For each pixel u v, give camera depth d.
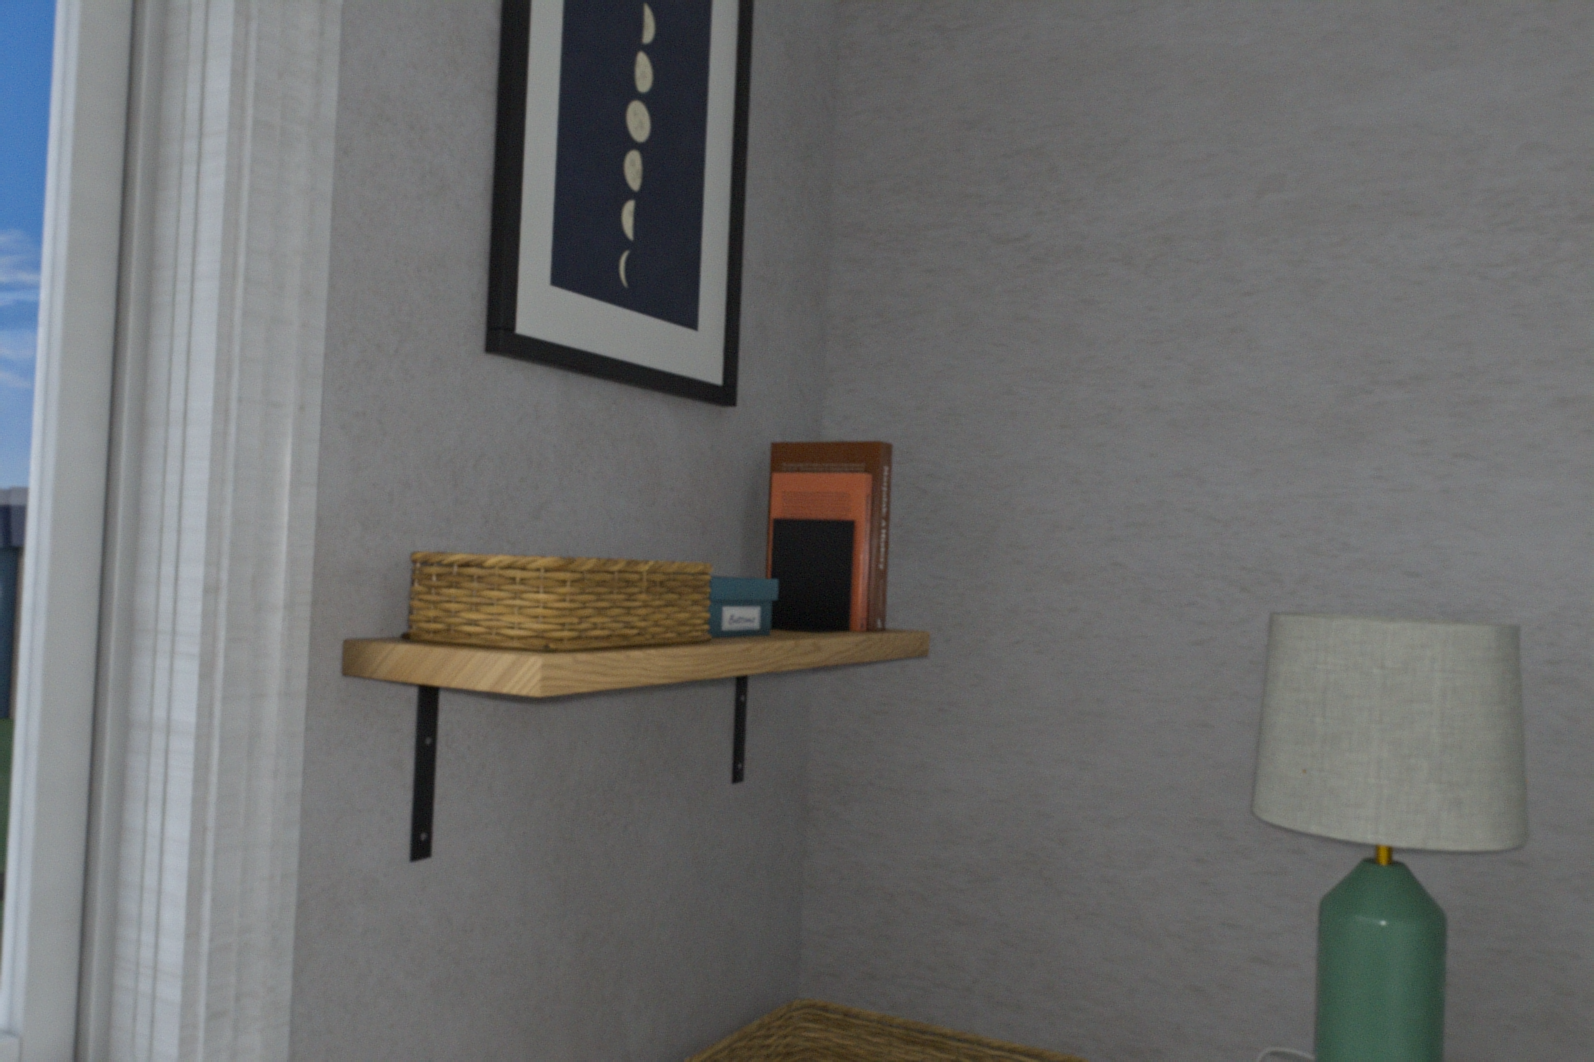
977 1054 1.597
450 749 1.210
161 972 0.983
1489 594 1.431
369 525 1.119
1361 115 1.514
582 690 1.038
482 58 1.226
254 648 1.005
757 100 1.659
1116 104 1.652
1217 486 1.573
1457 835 1.201
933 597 1.740
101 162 1.000
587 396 1.374
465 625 1.068
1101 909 1.616
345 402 1.093
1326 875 1.497
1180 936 1.570
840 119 1.838
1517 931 1.405
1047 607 1.666
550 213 1.296
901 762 1.751
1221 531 1.568
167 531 1.001
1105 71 1.660
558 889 1.350
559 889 1.352
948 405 1.742
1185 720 1.579
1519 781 1.240
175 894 0.979
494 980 1.269
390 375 1.136
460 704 1.220
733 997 1.657
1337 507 1.508
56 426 0.975
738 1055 1.578
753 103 1.650
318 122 1.038
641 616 1.141
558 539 1.338
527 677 1.000
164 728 0.993
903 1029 1.648
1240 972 1.536
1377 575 1.485
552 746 1.337
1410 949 1.264
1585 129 1.407
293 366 1.026
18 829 0.975
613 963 1.436
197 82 1.008
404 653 1.062
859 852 1.775
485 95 1.230
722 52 1.562
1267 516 1.544
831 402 1.825
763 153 1.674
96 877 0.999
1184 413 1.595
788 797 1.770
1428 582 1.460
